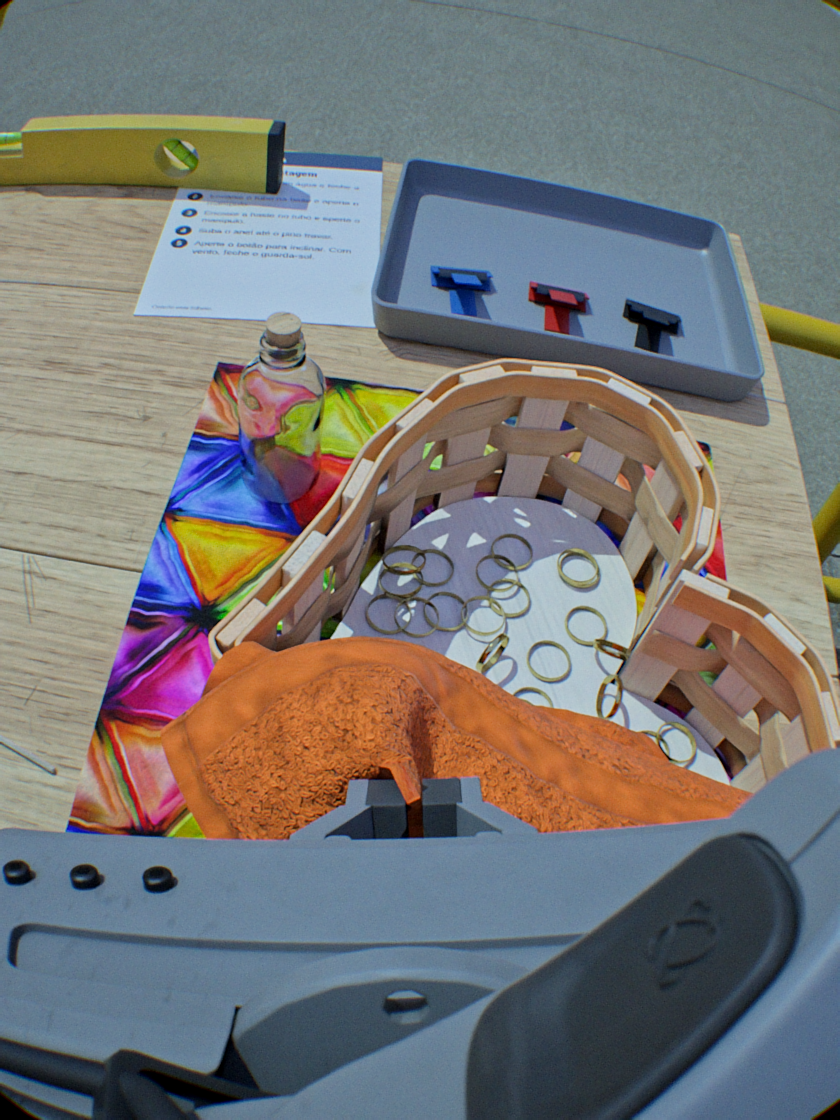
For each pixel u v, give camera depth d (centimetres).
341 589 37.4
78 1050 11.0
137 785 34.7
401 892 15.7
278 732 24.4
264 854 17.1
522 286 56.9
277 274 55.1
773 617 32.7
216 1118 7.4
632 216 62.2
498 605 41.0
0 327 49.7
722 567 45.4
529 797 26.4
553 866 16.4
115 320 51.0
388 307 50.0
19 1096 10.5
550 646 40.6
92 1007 11.9
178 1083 8.3
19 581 39.8
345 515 32.7
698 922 6.2
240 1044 11.7
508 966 12.0
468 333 51.1
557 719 30.9
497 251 58.9
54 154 57.2
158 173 59.1
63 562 40.8
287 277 55.0
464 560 42.8
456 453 41.7
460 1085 6.4
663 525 39.8
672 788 29.0
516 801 26.0
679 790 28.9
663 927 6.4
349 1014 11.5
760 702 35.6
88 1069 7.4
